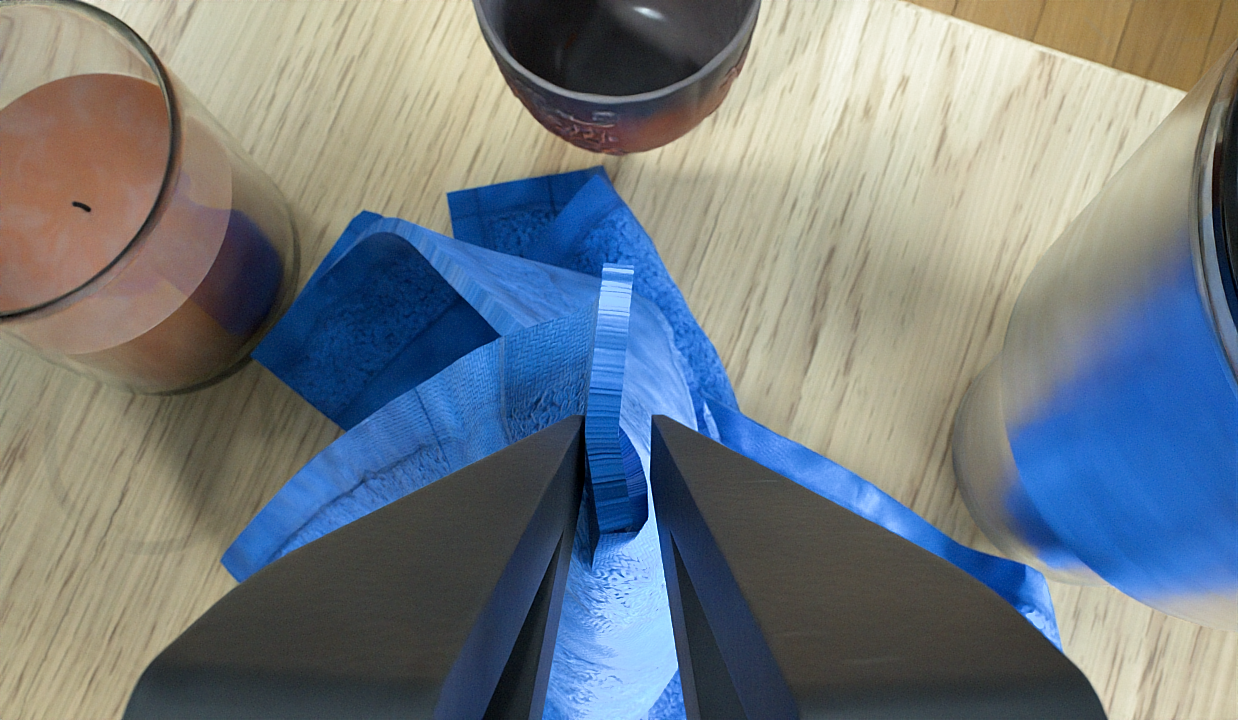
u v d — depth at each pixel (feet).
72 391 1.120
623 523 0.435
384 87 1.173
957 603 0.277
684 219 1.125
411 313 1.053
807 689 0.238
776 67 1.155
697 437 0.433
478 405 0.567
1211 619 0.679
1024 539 0.928
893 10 1.161
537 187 1.126
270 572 0.292
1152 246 0.511
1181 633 1.015
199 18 1.202
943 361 1.080
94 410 1.115
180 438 1.104
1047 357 0.665
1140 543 0.631
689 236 1.121
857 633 0.263
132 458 1.102
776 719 0.254
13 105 0.988
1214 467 0.498
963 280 1.096
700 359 1.057
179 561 1.078
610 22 1.135
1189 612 0.687
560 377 0.516
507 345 0.548
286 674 0.240
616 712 0.775
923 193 1.117
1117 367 0.559
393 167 1.153
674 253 1.118
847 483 1.007
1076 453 0.645
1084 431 0.623
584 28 1.133
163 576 1.076
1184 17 3.771
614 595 0.490
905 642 0.257
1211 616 0.669
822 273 1.105
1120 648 1.016
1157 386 0.520
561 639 0.617
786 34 1.162
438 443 0.631
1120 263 0.552
